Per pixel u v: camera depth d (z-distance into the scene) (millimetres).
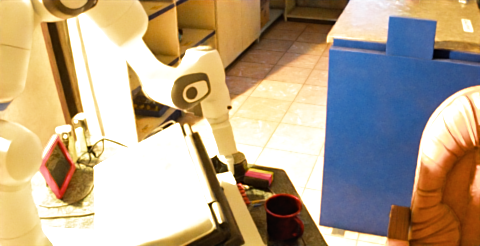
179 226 865
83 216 1206
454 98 1290
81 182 1346
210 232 823
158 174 1031
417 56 1735
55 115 2594
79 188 1319
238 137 3028
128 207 975
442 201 1280
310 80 3815
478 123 1192
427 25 1672
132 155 1142
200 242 828
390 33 1734
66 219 1193
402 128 1883
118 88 2625
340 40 1851
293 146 2912
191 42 3355
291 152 2851
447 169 1242
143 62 1177
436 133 1237
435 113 1316
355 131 1962
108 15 969
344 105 1927
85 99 2750
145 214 934
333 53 1846
